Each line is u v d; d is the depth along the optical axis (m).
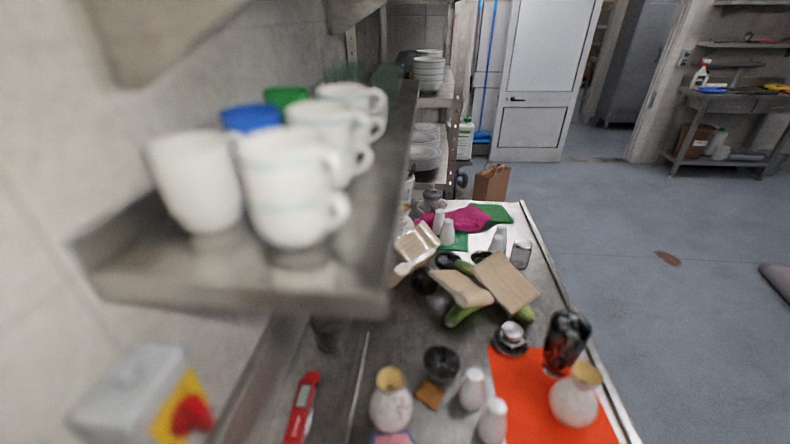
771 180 3.702
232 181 0.366
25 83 0.265
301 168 0.297
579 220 3.007
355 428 0.673
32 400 0.280
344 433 0.663
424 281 0.990
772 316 2.059
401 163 0.548
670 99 3.725
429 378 0.764
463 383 0.689
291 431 0.649
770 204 3.245
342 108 0.457
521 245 1.037
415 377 0.766
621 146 4.640
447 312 0.893
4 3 0.249
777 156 3.807
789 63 3.453
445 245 1.186
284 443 0.631
